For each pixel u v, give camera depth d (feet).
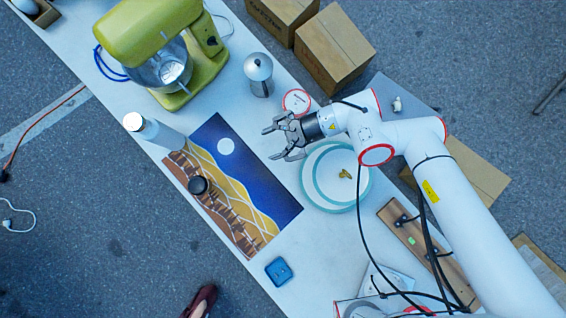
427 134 1.679
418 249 2.836
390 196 2.952
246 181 2.958
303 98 2.636
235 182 2.957
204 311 4.770
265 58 2.537
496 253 1.205
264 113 3.043
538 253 5.250
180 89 2.955
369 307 1.986
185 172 2.967
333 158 2.566
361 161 1.787
